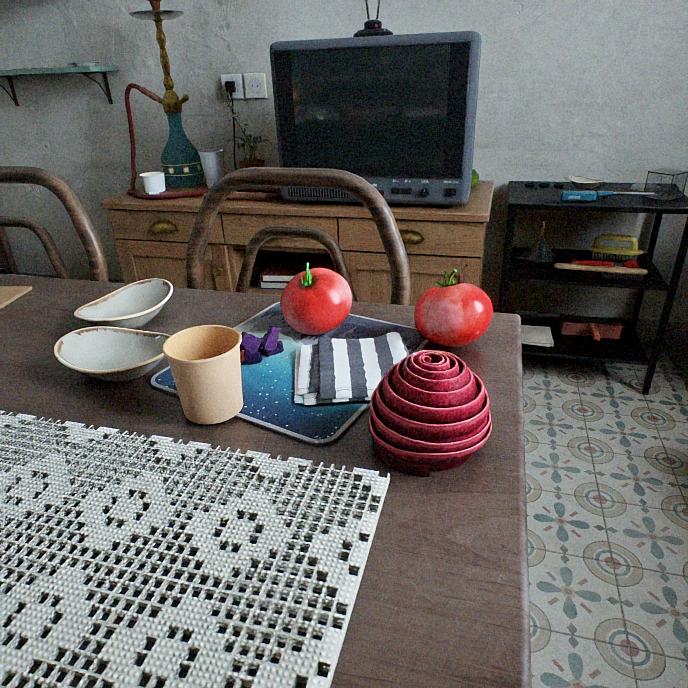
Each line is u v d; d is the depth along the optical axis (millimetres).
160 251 1888
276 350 522
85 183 2418
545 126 1812
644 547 1230
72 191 884
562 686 966
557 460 1503
